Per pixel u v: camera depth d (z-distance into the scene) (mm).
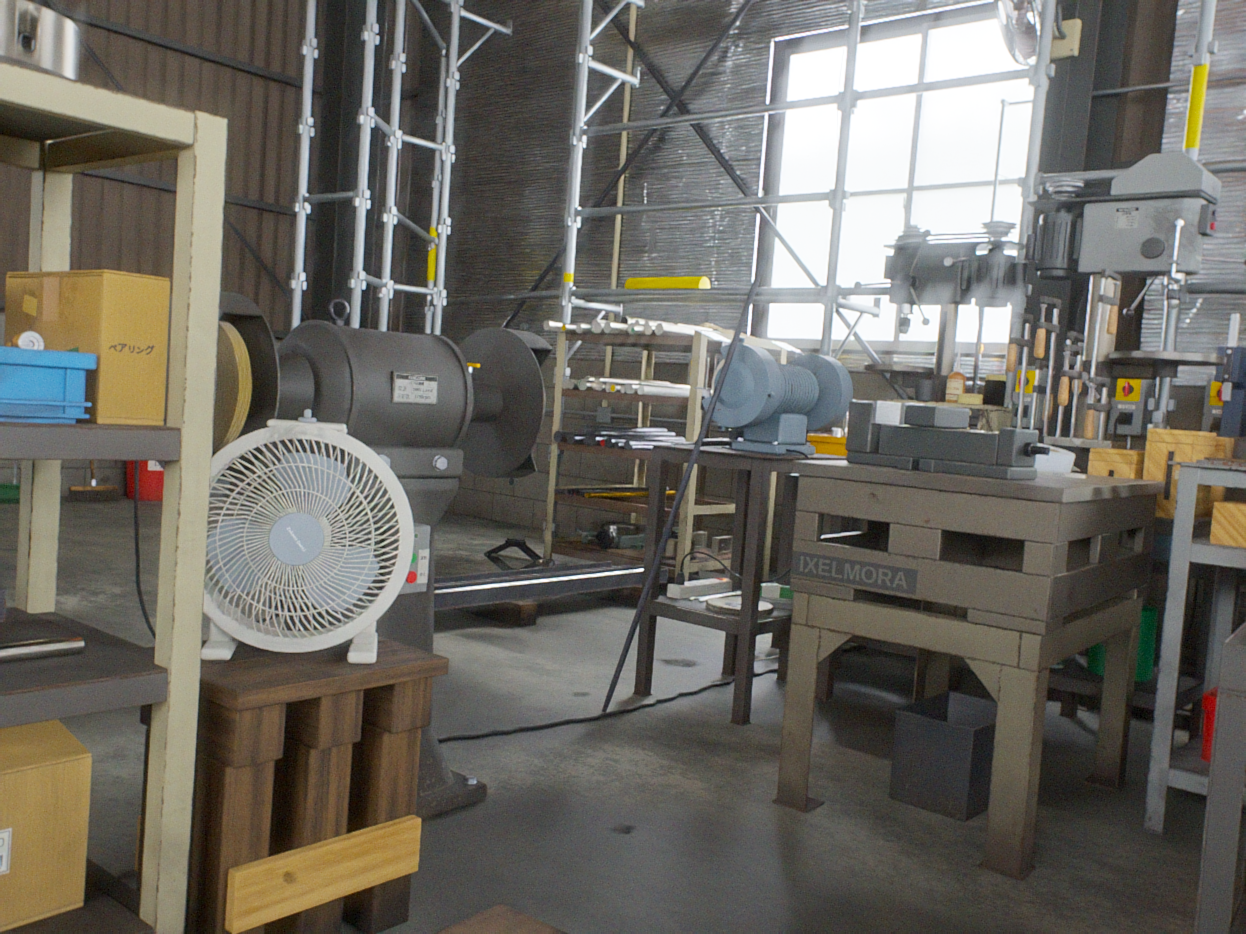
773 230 6649
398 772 1978
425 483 2489
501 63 8197
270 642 1871
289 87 8911
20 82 1412
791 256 6578
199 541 1644
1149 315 5366
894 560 2581
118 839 2299
